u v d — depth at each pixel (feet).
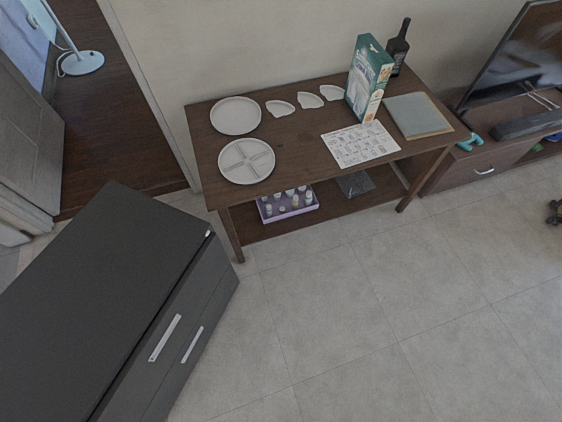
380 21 4.353
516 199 6.441
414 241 5.873
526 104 5.861
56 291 2.869
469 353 4.819
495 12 4.938
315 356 4.766
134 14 3.253
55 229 5.908
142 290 2.885
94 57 8.841
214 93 4.445
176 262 3.041
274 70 4.456
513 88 5.314
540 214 6.246
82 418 2.351
